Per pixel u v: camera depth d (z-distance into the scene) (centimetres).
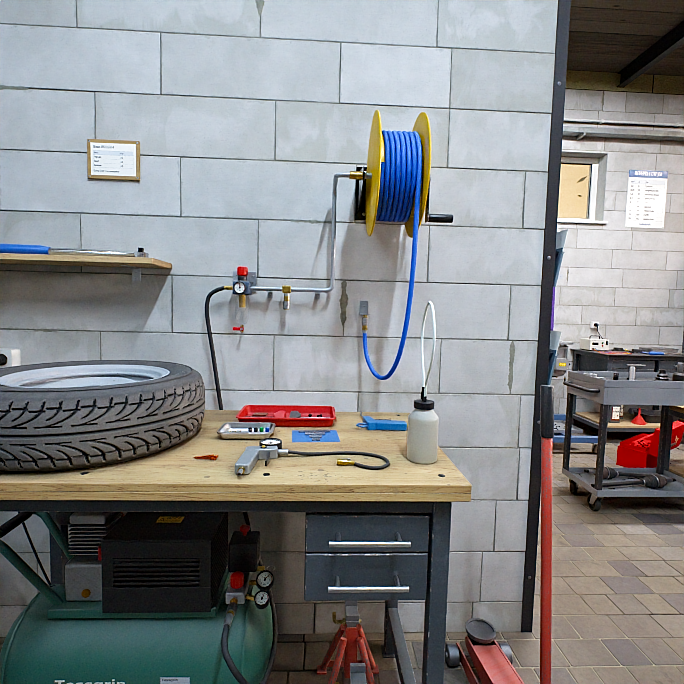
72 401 87.4
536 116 148.7
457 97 146.9
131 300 147.2
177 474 89.8
